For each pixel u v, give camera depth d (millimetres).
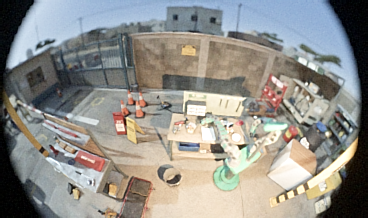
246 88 4255
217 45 3447
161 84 4550
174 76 4297
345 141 1135
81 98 3888
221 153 2122
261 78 3897
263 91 3890
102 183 1099
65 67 4048
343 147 1046
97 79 4343
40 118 2574
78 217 887
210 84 4348
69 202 1036
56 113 2969
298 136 2597
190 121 2062
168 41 3530
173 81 4429
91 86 4533
